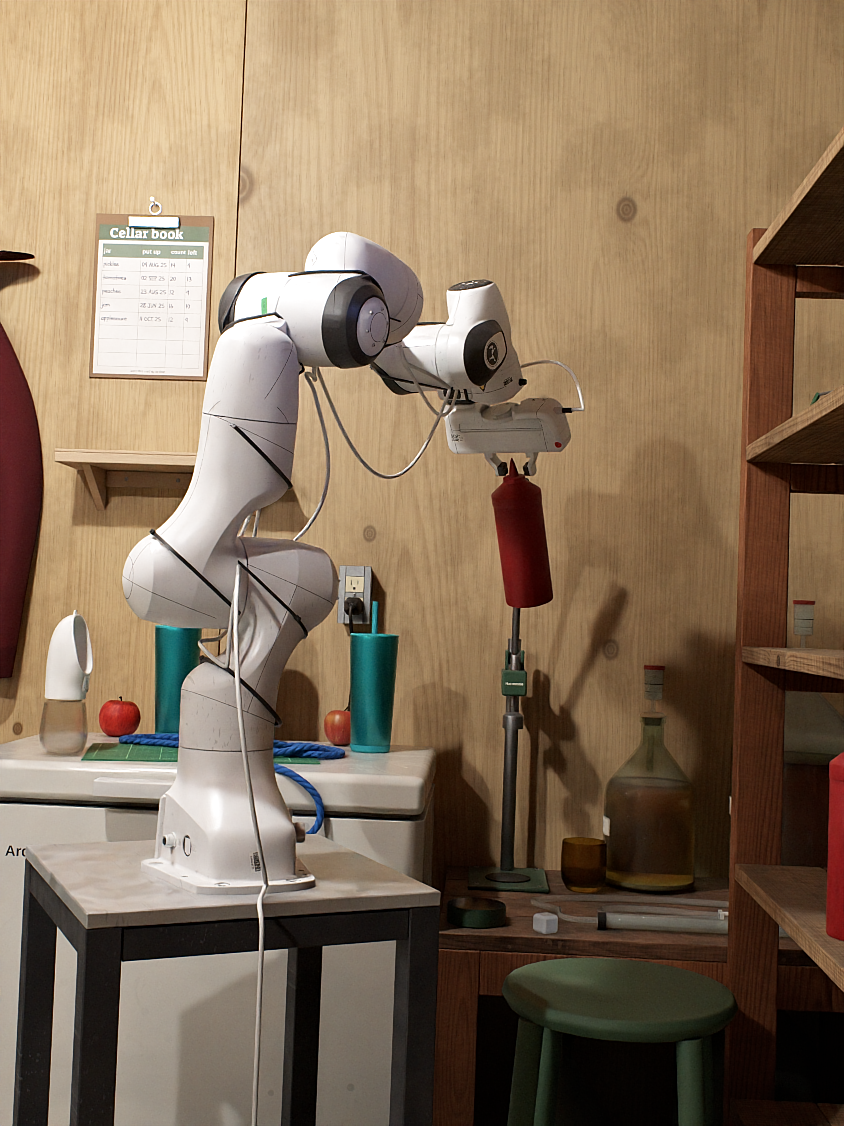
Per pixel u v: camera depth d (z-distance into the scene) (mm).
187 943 1341
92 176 2580
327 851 1677
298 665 2524
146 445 2554
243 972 1940
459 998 1952
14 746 2152
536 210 2540
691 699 2490
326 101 2566
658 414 2514
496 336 1917
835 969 1311
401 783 1938
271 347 1490
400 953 1462
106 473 2543
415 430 2533
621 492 2511
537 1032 1614
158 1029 1942
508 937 1955
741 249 2520
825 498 2494
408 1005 1441
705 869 2476
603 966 1795
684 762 2485
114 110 2583
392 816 1960
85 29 2592
